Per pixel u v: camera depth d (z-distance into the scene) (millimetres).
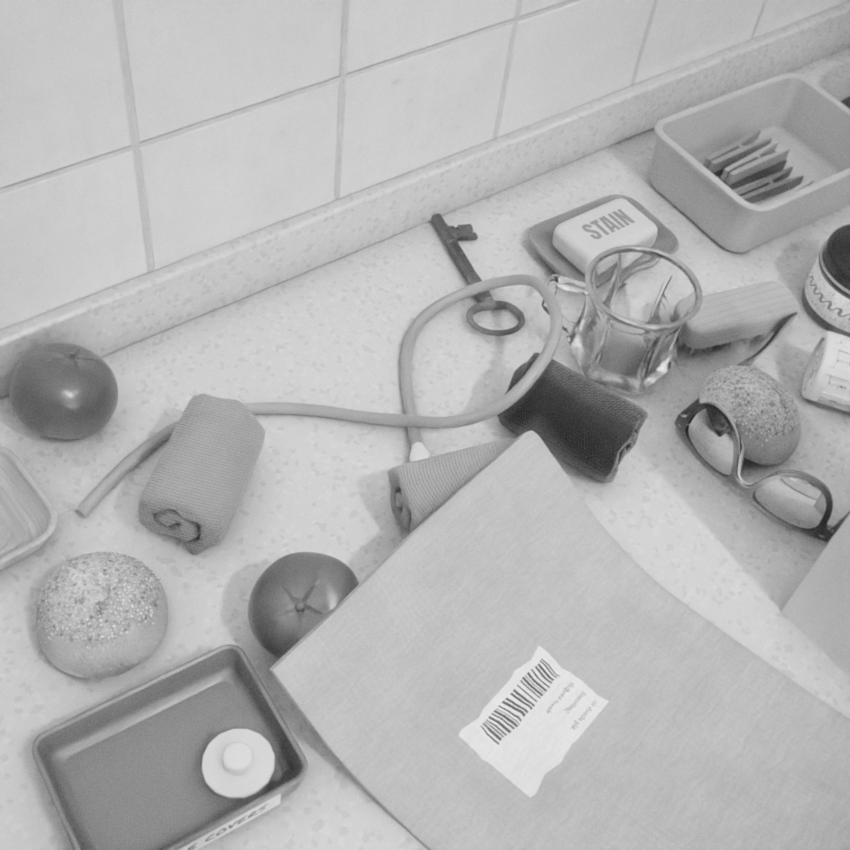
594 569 682
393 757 599
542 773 608
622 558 689
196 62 657
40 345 721
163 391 751
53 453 711
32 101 609
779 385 758
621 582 684
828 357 767
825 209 921
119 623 606
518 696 633
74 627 604
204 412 678
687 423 758
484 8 772
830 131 959
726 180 927
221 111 694
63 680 618
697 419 750
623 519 723
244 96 697
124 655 608
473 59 801
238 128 712
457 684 629
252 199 764
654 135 984
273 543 686
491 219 893
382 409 760
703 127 939
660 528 722
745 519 733
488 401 774
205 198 737
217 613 653
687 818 600
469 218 891
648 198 929
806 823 597
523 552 668
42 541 652
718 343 806
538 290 765
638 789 607
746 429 733
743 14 973
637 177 945
